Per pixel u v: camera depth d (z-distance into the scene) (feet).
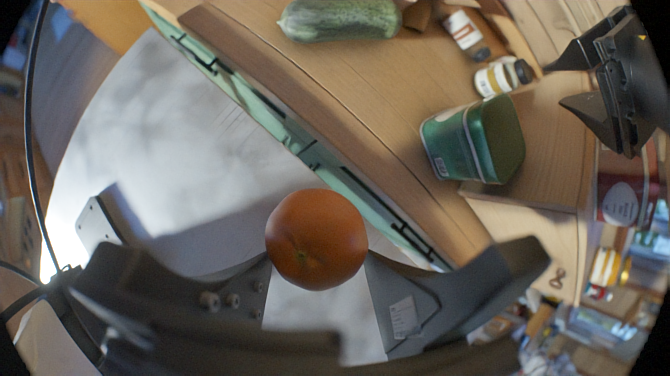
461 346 0.186
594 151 0.341
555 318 3.495
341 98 0.750
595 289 1.284
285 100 0.703
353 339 0.780
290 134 1.430
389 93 0.795
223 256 0.637
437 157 0.806
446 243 0.921
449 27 0.802
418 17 0.759
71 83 2.062
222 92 0.600
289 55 0.691
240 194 0.640
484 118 0.535
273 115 1.294
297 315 0.712
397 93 0.803
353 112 0.764
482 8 0.888
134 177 0.539
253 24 0.644
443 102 0.865
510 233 0.799
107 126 0.487
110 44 1.601
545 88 0.642
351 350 0.784
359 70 0.758
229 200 0.632
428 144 0.820
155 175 0.562
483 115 0.531
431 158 0.845
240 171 0.635
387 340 0.305
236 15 0.622
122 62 0.472
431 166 0.865
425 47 0.828
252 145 0.638
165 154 0.567
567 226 0.425
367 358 0.811
